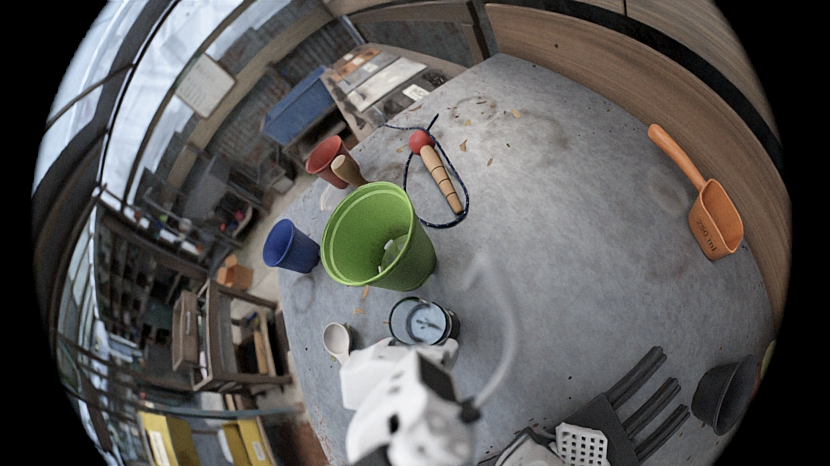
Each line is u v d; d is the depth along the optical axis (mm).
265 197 2643
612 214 229
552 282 238
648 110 208
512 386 209
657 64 135
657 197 199
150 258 2199
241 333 1605
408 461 51
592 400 145
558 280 236
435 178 349
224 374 921
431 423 63
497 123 369
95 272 1382
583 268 226
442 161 385
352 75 1077
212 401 1202
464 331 261
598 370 172
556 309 224
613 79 238
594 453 103
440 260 314
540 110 340
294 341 367
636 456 77
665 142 165
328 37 1819
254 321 1499
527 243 270
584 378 176
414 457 52
